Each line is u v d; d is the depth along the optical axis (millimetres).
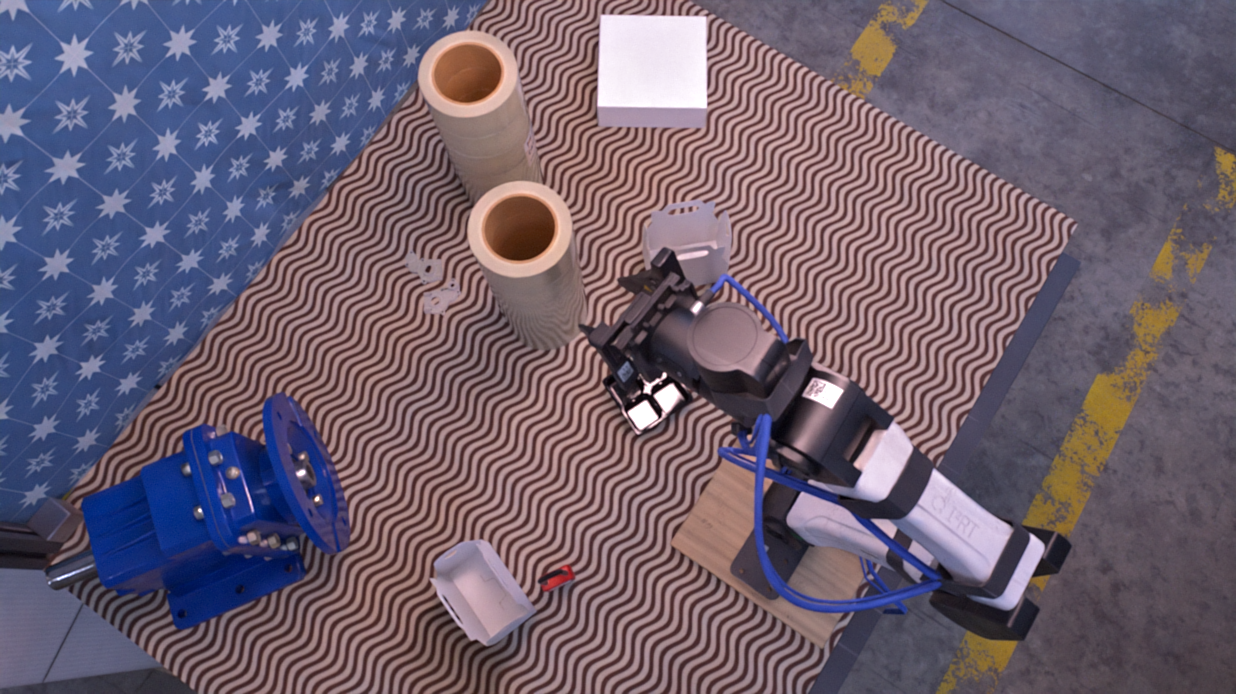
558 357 1223
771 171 1308
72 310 994
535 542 1152
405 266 1259
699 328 674
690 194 1296
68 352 1030
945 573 776
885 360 1227
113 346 1088
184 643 1113
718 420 1200
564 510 1164
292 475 979
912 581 884
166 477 957
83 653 1459
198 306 1190
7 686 1305
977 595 743
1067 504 2008
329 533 1025
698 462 1184
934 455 1190
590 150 1315
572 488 1172
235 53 992
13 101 791
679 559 1148
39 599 1308
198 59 953
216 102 1011
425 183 1296
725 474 1171
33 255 904
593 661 1111
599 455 1185
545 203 976
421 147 1313
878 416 699
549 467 1180
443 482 1173
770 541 1137
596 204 1290
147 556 955
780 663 1113
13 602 1256
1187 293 2156
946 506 715
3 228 856
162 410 1197
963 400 1212
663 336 753
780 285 1257
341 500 1126
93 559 1013
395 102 1328
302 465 1046
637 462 1183
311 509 996
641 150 1315
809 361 713
